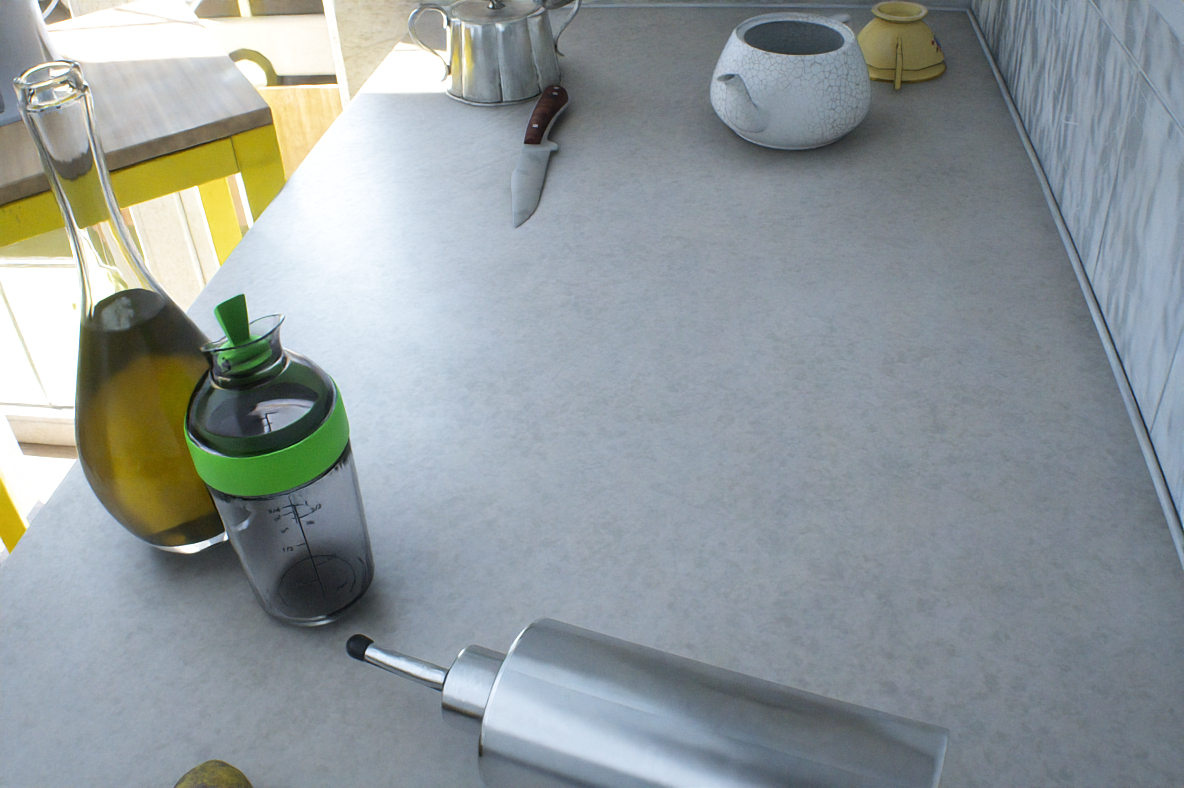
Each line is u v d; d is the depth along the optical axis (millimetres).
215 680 473
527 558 526
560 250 757
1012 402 598
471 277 735
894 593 494
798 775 347
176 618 503
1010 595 488
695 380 631
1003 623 475
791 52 920
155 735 449
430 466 583
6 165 860
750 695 373
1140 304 584
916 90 951
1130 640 461
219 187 1343
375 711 457
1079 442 568
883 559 511
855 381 622
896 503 541
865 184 812
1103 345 636
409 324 694
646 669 384
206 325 707
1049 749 421
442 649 483
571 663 387
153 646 490
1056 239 736
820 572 507
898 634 475
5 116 933
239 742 446
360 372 655
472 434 603
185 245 1732
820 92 819
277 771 434
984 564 504
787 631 481
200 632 496
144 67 1022
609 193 821
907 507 538
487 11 957
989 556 508
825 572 507
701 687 376
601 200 813
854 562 511
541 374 644
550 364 651
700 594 501
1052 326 654
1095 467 552
